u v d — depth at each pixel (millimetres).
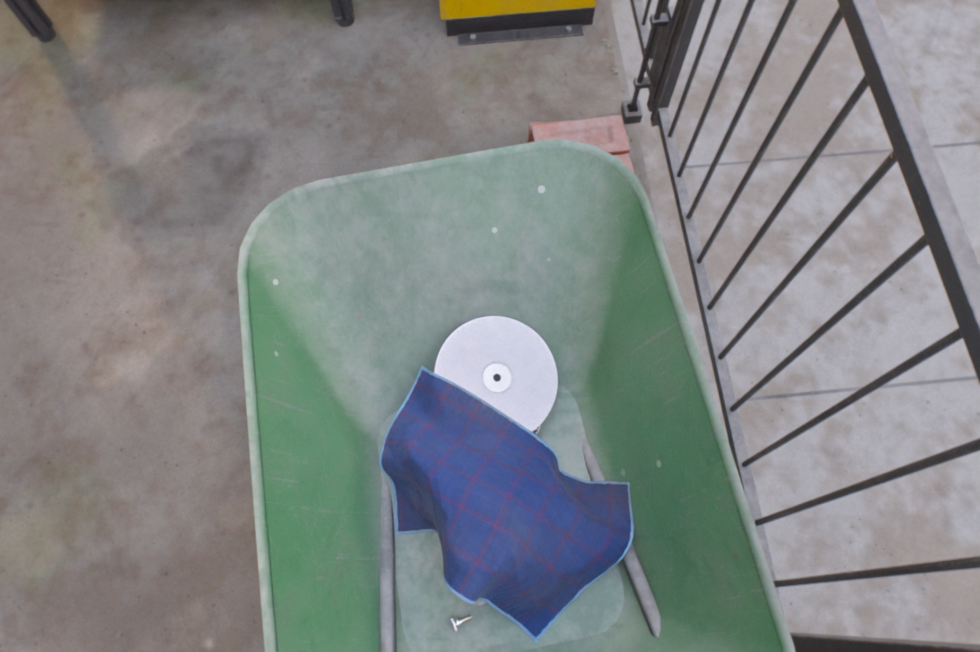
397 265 1081
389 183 1038
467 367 1097
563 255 1099
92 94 1830
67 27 1920
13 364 1551
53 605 1360
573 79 1811
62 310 1598
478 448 1056
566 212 1077
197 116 1795
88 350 1559
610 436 1090
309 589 885
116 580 1375
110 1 1952
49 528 1415
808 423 1025
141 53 1878
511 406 1095
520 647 1012
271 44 1879
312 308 1065
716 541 881
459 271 1095
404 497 1083
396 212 1053
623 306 1050
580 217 1075
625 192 1029
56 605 1360
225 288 1609
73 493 1441
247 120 1786
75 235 1671
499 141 1744
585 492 1090
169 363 1543
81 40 1901
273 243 1020
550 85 1805
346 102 1800
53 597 1366
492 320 1121
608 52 1842
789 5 973
